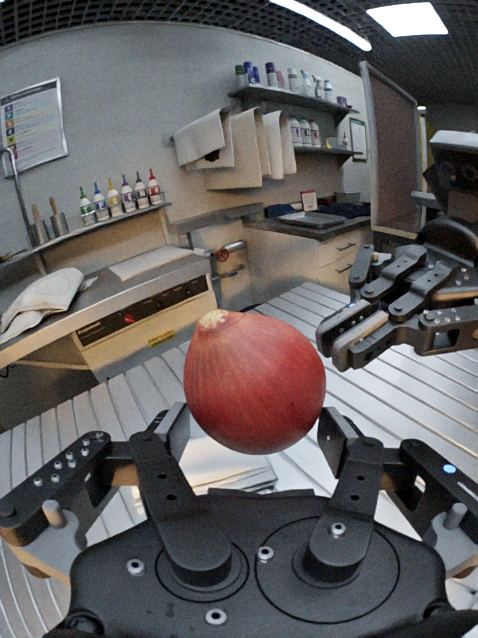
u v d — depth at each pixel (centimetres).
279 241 144.3
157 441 8.3
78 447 6.9
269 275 165.4
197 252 107.3
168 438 9.1
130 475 7.7
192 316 113.4
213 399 9.8
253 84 105.1
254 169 98.1
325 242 125.3
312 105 149.1
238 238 167.3
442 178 13.5
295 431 10.1
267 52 116.8
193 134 96.6
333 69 153.8
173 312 106.6
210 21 113.0
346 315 13.8
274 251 151.6
